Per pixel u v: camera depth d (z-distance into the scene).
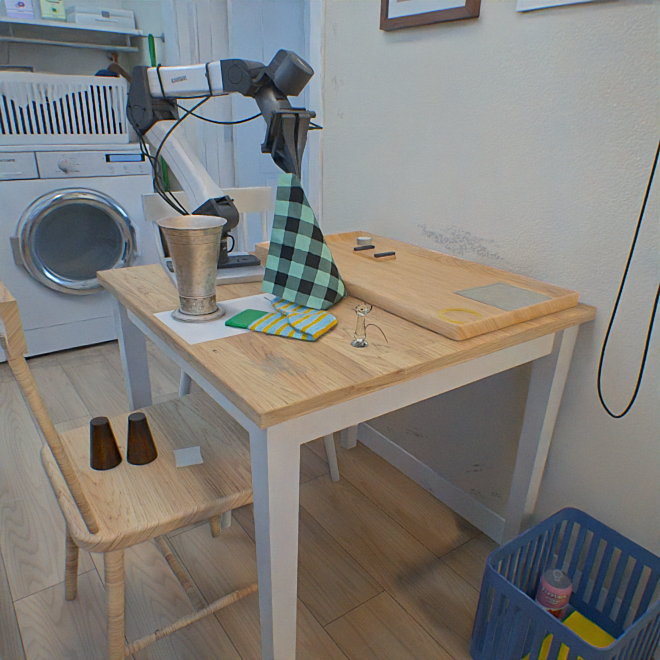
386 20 1.347
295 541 0.834
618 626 1.186
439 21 1.224
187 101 2.325
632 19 0.931
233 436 1.114
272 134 0.973
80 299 2.460
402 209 1.484
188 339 0.883
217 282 1.152
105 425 0.981
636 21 0.927
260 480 0.777
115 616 0.925
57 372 2.327
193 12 2.174
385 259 1.349
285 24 2.367
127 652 0.961
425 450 1.632
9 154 2.113
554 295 1.118
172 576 1.332
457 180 1.310
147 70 1.096
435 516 1.553
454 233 1.354
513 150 1.170
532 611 0.977
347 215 1.684
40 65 2.697
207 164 2.416
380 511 1.567
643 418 1.070
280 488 0.773
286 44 2.401
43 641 1.163
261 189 1.613
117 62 2.832
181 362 0.998
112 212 2.367
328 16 1.552
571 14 1.010
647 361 1.039
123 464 1.018
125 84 2.296
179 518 0.898
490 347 0.916
